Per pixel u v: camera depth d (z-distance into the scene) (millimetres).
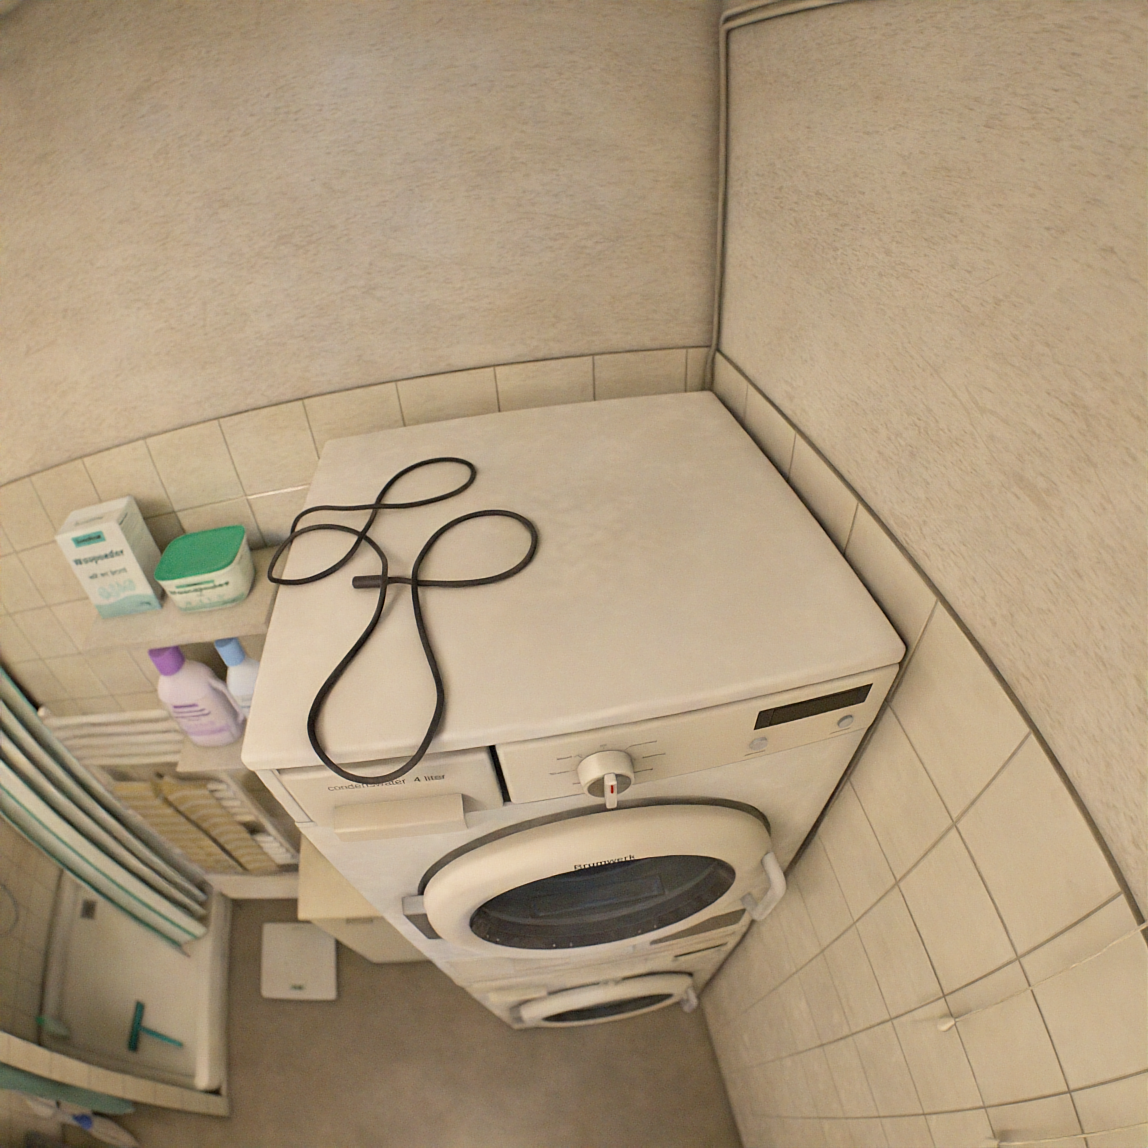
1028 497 361
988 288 350
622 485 718
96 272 623
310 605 579
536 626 550
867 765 627
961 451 428
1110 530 286
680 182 746
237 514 943
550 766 508
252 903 1871
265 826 1443
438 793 506
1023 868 365
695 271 841
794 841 773
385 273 761
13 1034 969
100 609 850
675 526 655
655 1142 1267
